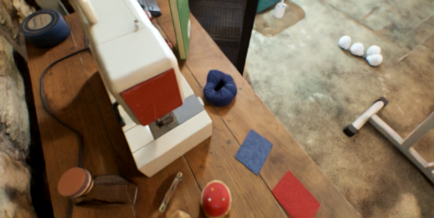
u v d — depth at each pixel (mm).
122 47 237
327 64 1655
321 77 1579
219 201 354
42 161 521
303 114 1393
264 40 1781
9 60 544
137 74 221
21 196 389
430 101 1502
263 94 1468
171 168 422
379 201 1122
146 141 373
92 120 473
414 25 1980
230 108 509
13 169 402
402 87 1559
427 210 1106
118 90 216
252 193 404
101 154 432
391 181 1182
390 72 1636
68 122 467
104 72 220
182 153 426
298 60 1667
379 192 1147
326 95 1488
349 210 399
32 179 442
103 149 438
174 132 385
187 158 435
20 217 361
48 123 464
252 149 452
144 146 370
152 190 399
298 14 1997
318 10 2043
